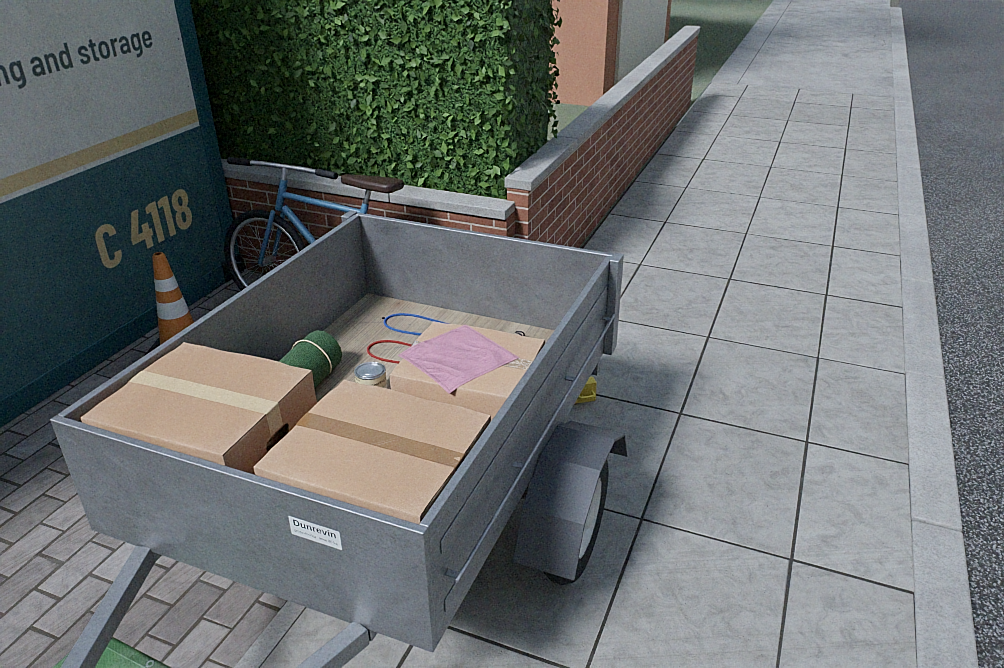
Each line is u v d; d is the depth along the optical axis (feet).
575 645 6.951
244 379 6.291
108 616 5.599
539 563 6.691
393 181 10.608
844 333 11.491
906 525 8.174
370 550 5.072
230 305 7.336
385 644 6.980
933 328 11.587
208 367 6.443
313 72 11.665
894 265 13.405
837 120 20.842
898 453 9.160
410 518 5.018
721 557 7.818
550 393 6.891
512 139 11.209
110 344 11.029
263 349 7.931
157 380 6.284
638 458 9.121
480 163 11.331
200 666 6.806
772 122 20.744
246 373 6.366
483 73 10.593
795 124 20.573
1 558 7.877
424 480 5.253
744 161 18.069
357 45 11.176
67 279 10.208
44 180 9.634
